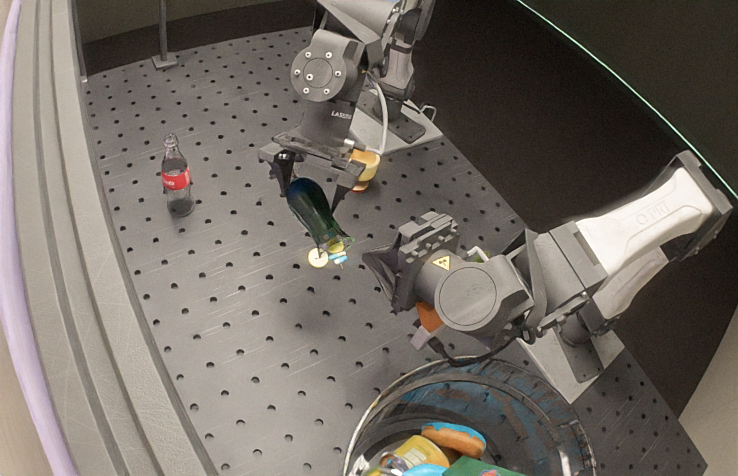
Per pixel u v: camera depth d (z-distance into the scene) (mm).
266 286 749
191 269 736
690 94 2877
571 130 2626
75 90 140
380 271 540
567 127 2635
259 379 647
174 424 84
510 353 758
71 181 116
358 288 784
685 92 2910
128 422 87
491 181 2147
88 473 71
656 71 3071
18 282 110
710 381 1517
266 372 657
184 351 646
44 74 152
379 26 469
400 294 476
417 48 2816
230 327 689
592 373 734
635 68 3231
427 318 497
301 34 1269
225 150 920
